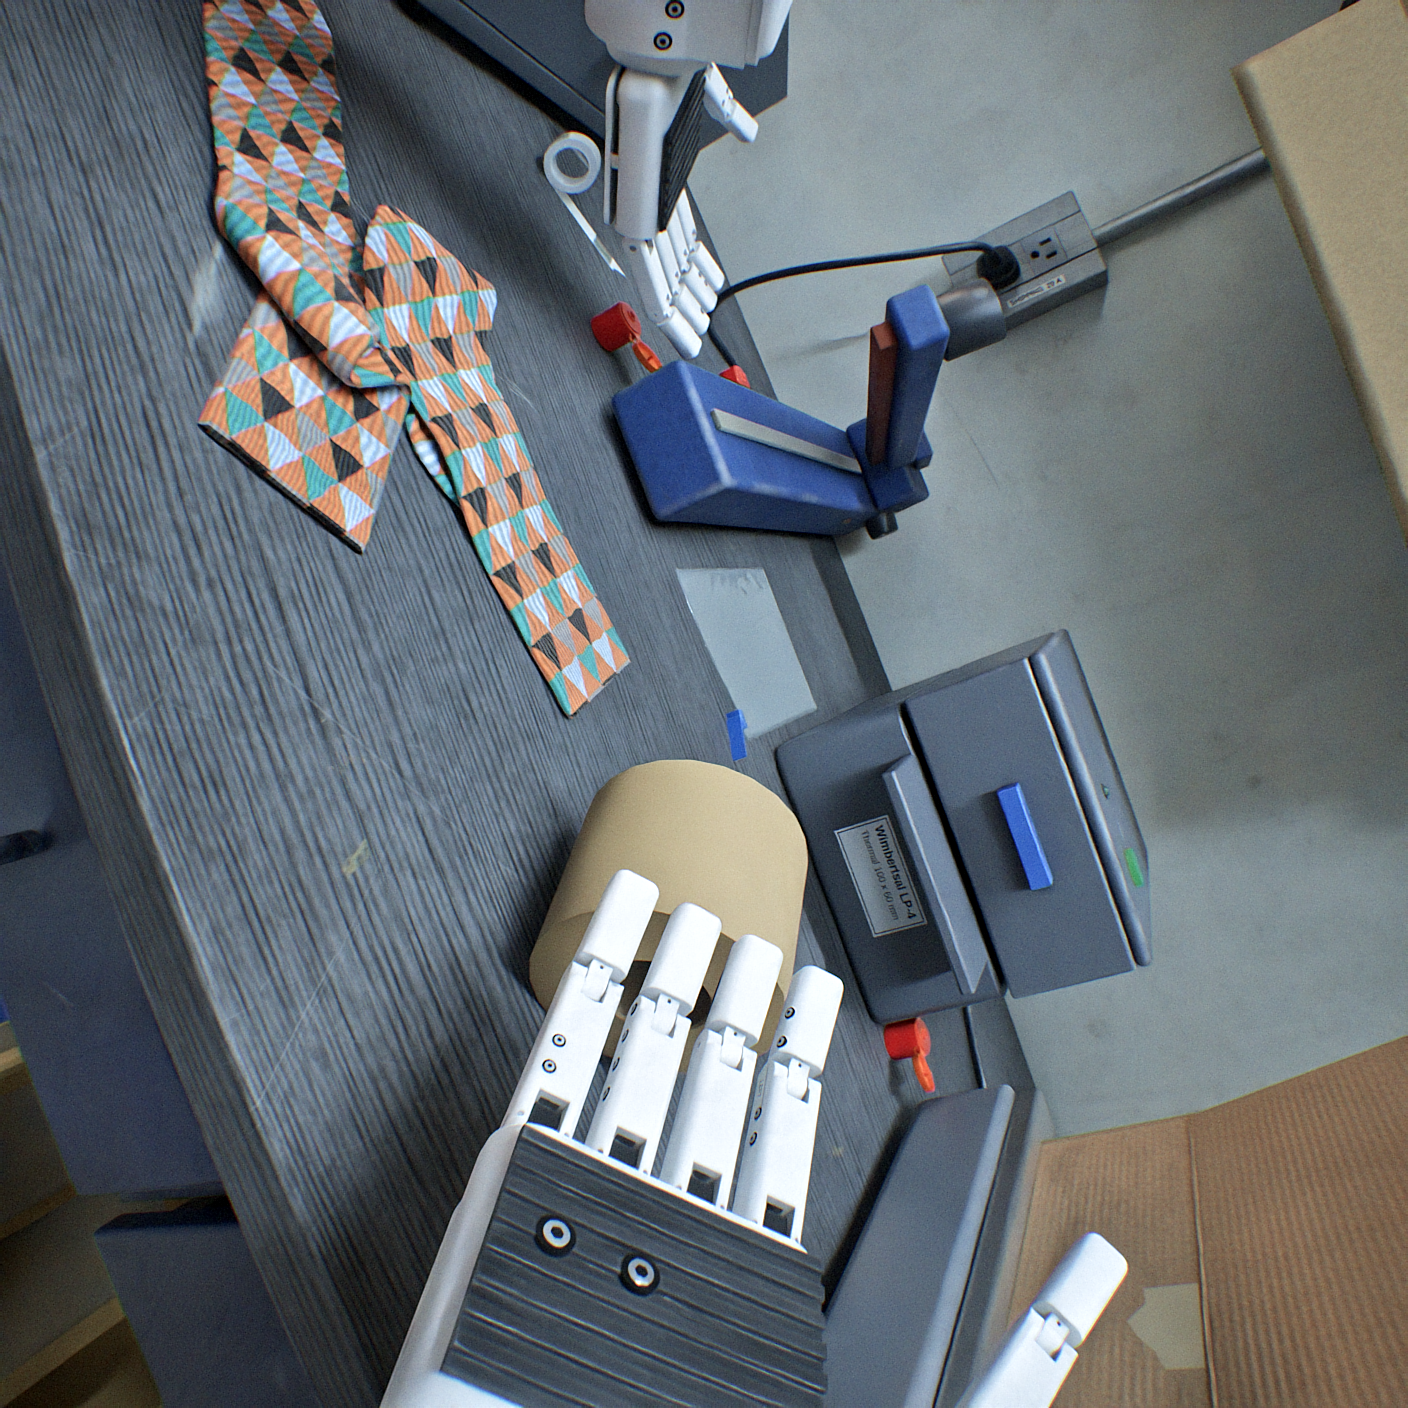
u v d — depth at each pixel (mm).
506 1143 197
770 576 722
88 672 243
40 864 322
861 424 824
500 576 412
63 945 322
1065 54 778
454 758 355
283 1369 304
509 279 523
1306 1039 799
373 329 357
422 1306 167
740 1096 240
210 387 308
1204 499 785
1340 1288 318
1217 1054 833
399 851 316
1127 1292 375
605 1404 149
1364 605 742
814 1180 473
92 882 308
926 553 892
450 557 394
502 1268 164
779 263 912
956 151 829
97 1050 323
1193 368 774
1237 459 770
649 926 310
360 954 287
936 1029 704
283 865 274
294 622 309
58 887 318
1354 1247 332
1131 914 527
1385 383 506
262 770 279
